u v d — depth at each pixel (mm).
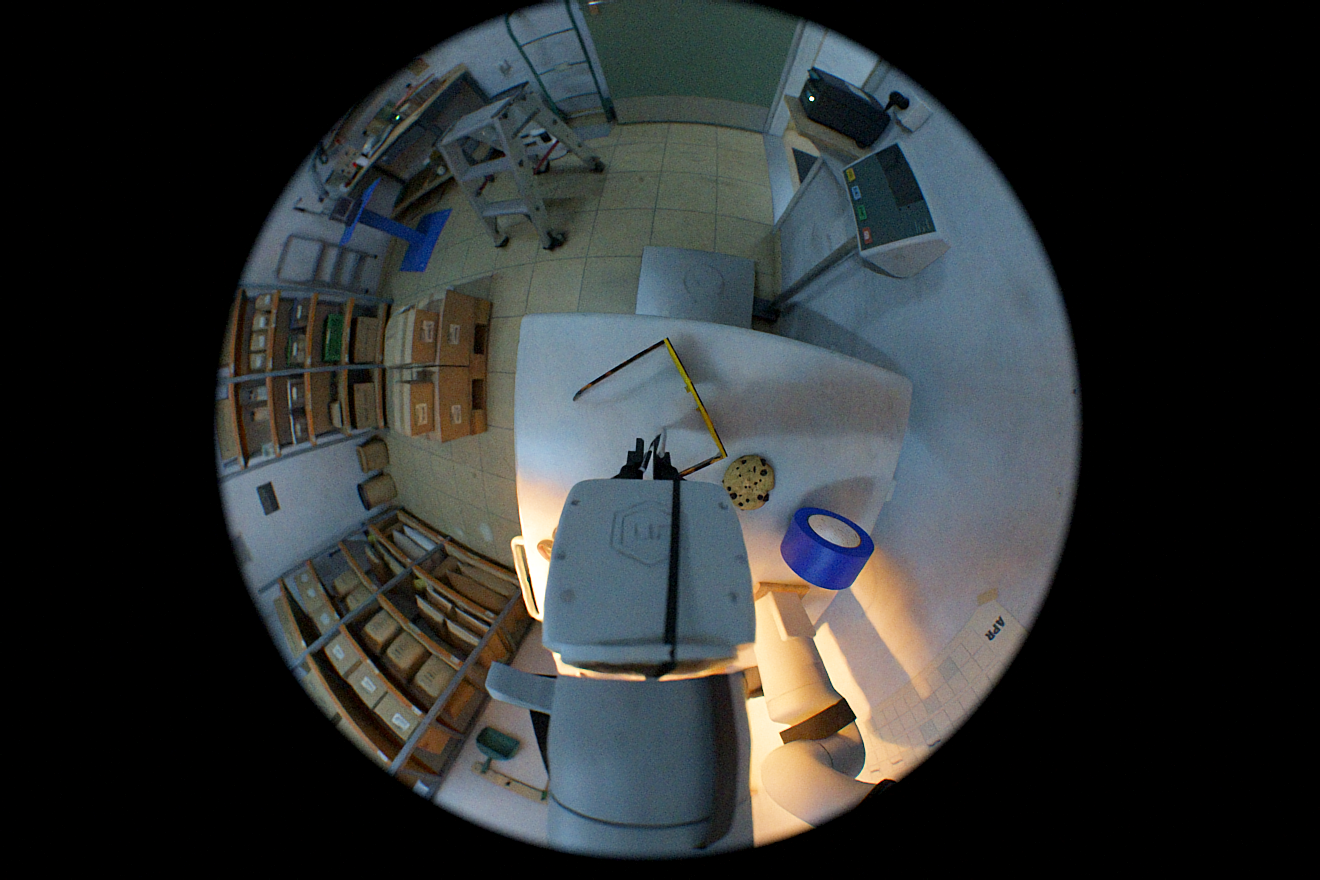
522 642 1156
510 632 1159
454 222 1025
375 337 1135
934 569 141
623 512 116
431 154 554
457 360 956
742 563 91
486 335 1135
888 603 203
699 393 265
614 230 980
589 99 598
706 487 136
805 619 231
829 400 247
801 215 595
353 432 1189
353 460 1186
